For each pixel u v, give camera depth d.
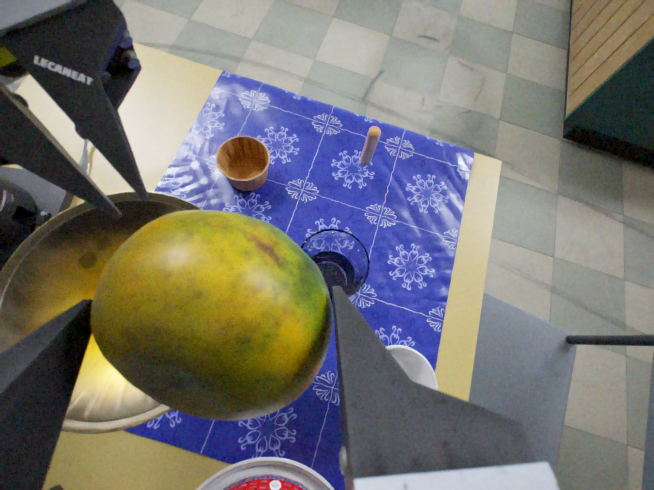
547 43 1.778
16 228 0.399
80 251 0.300
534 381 0.722
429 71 1.614
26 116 0.109
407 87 1.564
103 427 0.246
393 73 1.583
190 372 0.090
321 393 0.403
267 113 0.527
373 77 1.560
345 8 1.692
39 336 0.095
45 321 0.278
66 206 0.439
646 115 1.319
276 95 0.534
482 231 0.504
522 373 0.725
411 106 1.529
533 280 1.308
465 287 0.471
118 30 0.119
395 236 0.484
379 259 0.469
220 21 1.568
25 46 0.107
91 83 0.116
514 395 0.707
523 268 1.320
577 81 1.438
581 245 1.386
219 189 0.477
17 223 0.398
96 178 0.462
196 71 0.542
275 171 0.497
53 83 0.111
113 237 0.308
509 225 1.378
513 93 1.629
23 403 0.084
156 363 0.090
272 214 0.474
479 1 1.829
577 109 1.381
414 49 1.651
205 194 0.472
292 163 0.505
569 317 1.273
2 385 0.080
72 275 0.296
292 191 0.489
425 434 0.069
